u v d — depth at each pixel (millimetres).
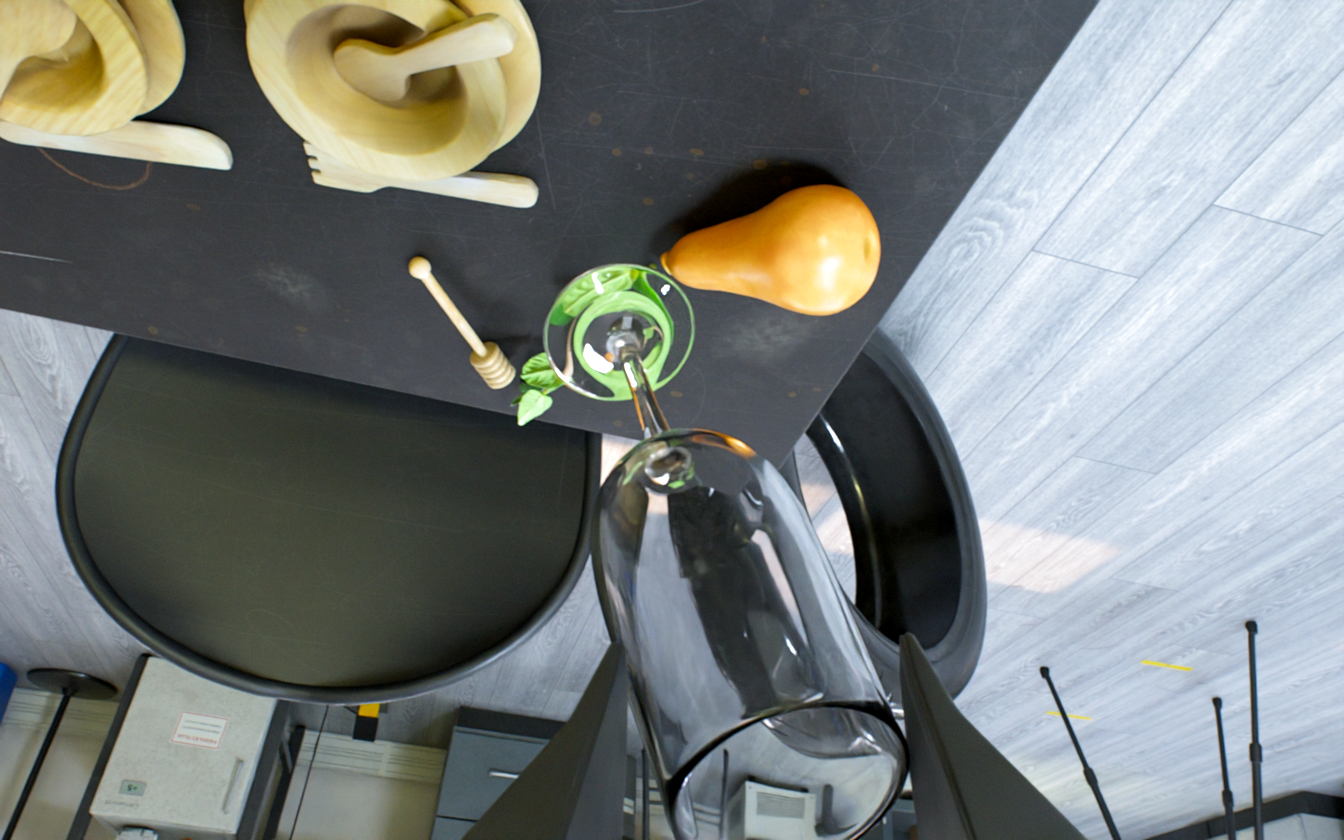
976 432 2017
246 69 498
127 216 591
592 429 744
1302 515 2190
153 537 934
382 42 465
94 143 535
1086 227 1543
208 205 578
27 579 2995
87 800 3186
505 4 443
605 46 472
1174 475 2095
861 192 536
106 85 468
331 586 963
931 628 1771
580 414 729
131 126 526
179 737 3295
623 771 219
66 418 2219
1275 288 1623
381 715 3865
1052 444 2033
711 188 541
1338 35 1250
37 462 2394
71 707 3913
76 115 484
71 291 653
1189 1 1227
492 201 550
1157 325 1716
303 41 450
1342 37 1252
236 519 961
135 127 526
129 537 926
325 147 489
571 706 3615
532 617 956
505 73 473
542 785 183
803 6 448
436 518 995
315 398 1008
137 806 3163
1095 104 1359
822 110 494
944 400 1936
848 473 1955
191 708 3350
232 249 608
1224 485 2114
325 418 1005
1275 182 1446
